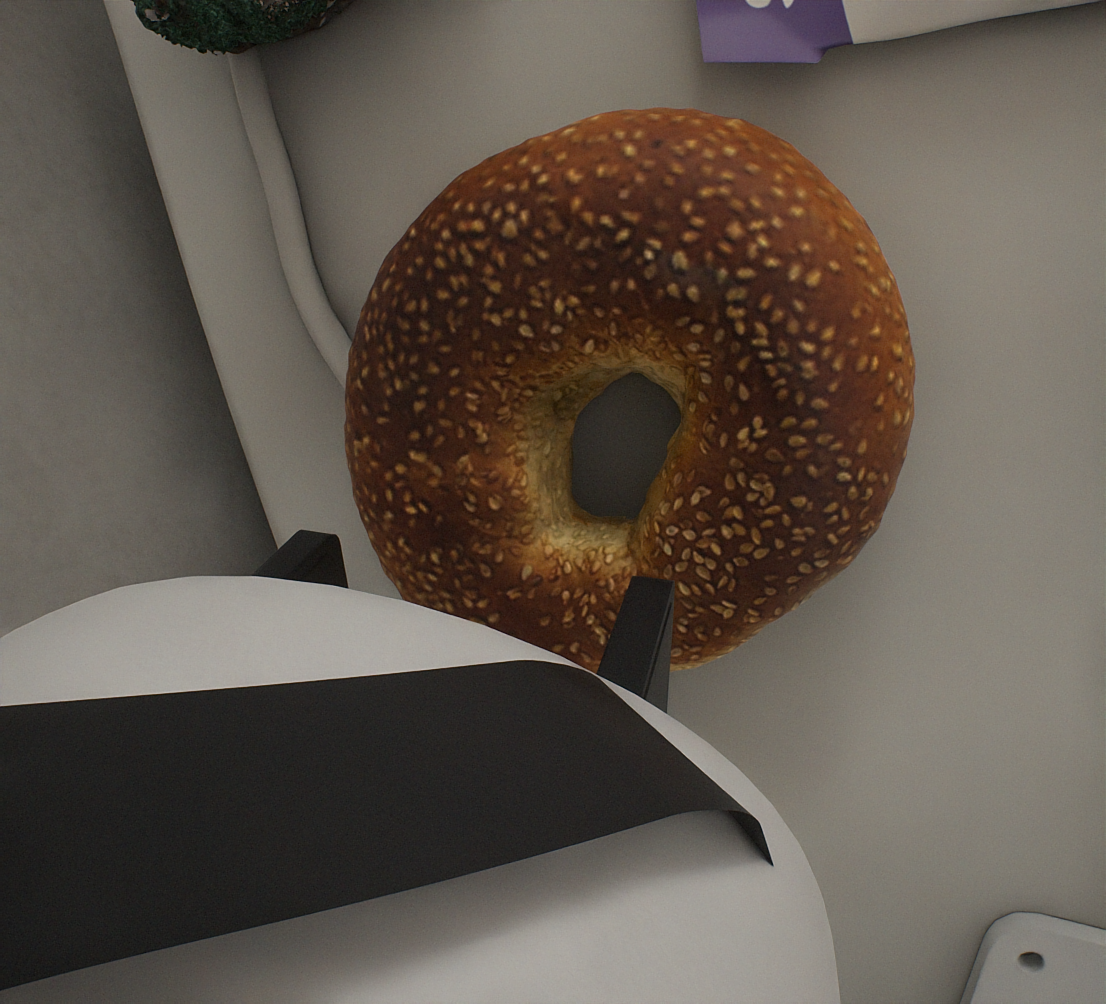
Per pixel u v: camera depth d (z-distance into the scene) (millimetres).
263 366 178
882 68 129
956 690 143
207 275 179
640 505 157
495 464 134
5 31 193
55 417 180
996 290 130
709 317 115
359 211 164
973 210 129
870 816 153
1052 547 134
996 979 144
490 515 136
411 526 140
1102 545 131
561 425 140
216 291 179
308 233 169
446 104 155
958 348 134
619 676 65
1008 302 130
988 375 133
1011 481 135
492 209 121
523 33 147
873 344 112
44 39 204
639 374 152
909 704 147
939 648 143
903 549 142
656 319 118
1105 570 132
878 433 115
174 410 217
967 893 149
